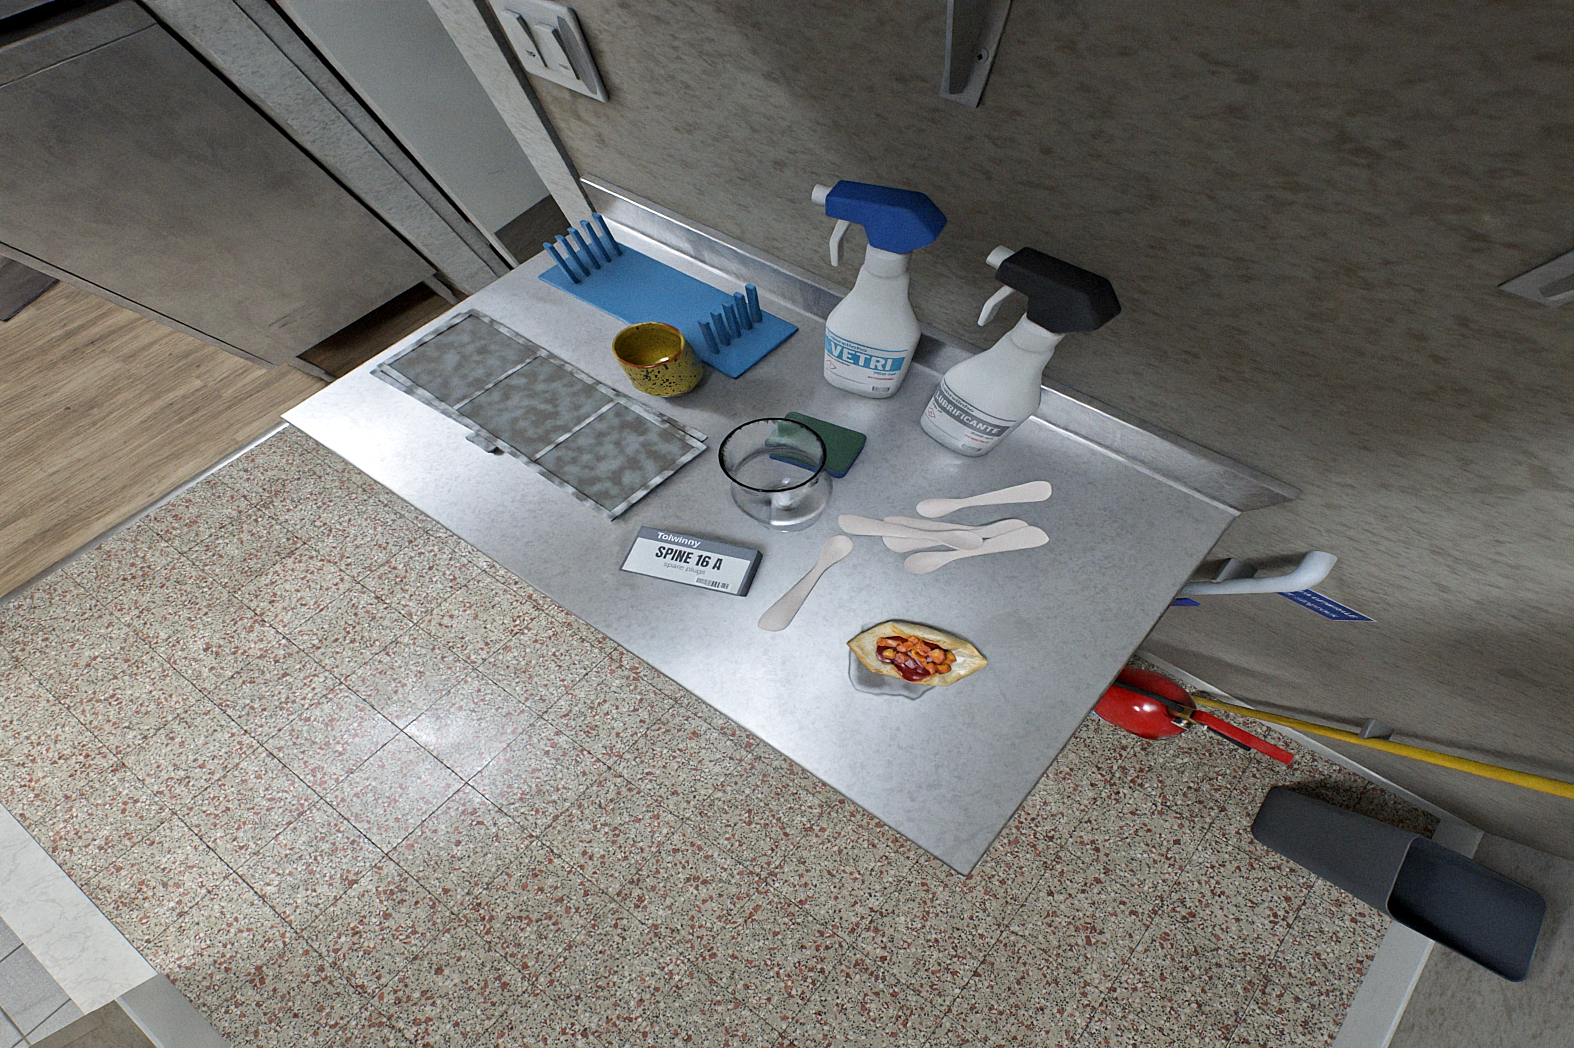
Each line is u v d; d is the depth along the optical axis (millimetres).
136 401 1607
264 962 1076
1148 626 470
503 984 1059
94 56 900
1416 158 234
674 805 1178
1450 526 411
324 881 1129
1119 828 1153
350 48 1034
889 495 521
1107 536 503
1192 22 233
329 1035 1031
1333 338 326
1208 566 686
